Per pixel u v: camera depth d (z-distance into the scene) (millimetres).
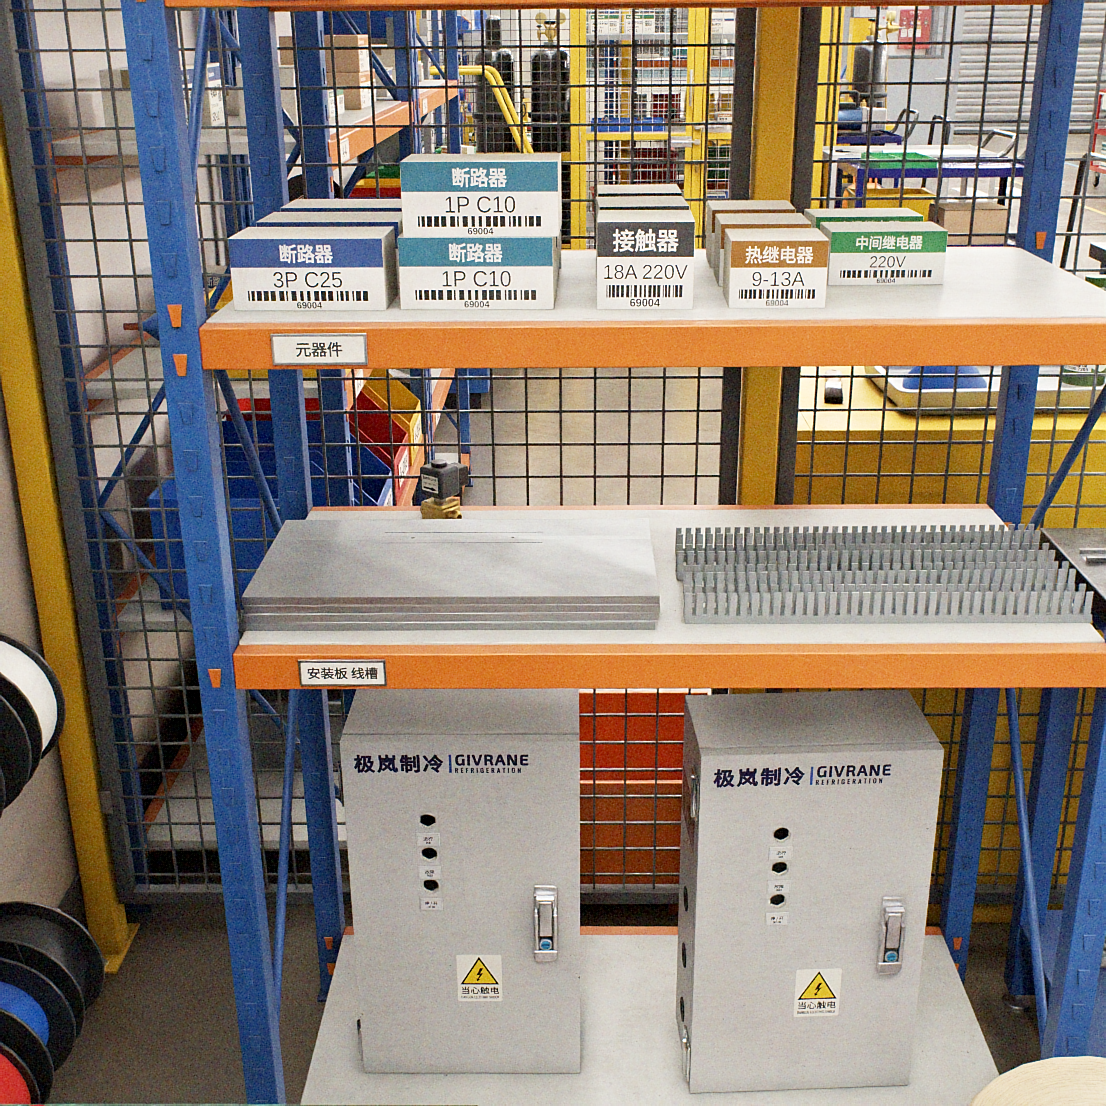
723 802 1689
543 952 1801
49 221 2009
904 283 1538
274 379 1847
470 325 1361
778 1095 1850
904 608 1567
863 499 2109
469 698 1808
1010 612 1542
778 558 1686
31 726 1355
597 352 1364
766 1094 1852
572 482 4711
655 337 1358
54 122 2193
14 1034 1369
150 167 1302
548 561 1627
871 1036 1830
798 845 1716
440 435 5263
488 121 7224
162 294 1346
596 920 2410
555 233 1393
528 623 1536
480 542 1687
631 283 1410
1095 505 2034
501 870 1771
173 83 1280
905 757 1676
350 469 2161
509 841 1755
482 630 1540
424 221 1393
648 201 1541
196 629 1477
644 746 2658
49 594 2079
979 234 1893
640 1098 1847
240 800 1554
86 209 2336
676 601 1612
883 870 1735
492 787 1727
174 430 1396
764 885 1736
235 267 1413
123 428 2523
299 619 1538
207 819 2505
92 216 1894
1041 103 1708
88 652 2128
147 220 1320
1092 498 2104
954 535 1744
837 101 7024
